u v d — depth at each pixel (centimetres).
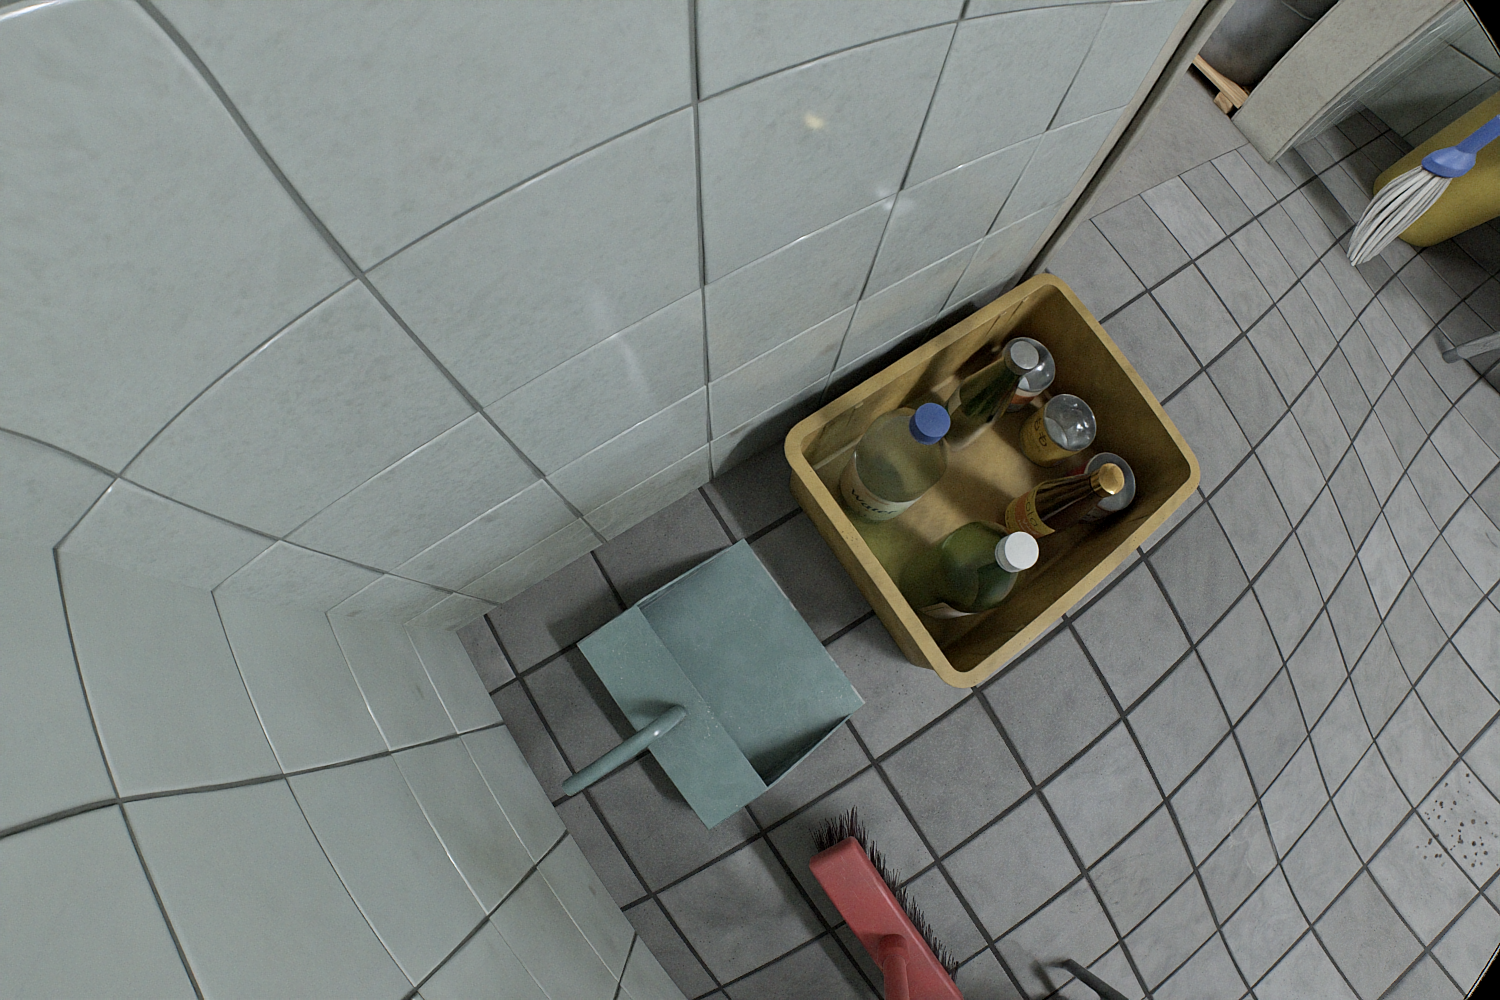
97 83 9.8
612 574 81.9
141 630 25.8
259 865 25.0
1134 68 39.4
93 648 20.8
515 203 25.0
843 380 77.1
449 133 19.9
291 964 21.6
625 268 33.7
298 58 13.2
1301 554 82.6
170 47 10.1
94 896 14.9
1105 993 56.2
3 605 16.8
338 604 50.6
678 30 21.0
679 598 81.0
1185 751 76.0
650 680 72.0
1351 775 73.0
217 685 31.0
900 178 40.3
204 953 17.3
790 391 69.5
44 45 8.9
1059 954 69.3
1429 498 85.2
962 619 80.1
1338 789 72.6
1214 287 93.9
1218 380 89.4
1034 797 75.2
